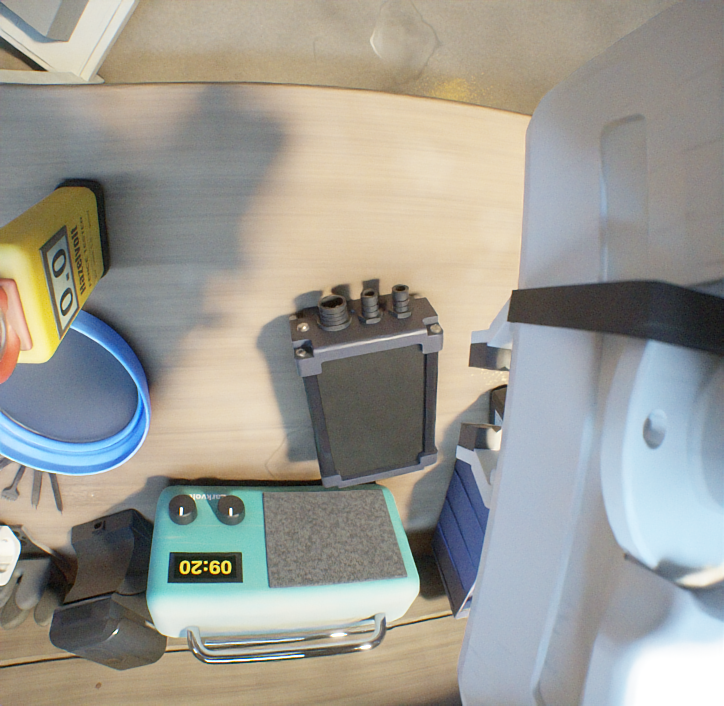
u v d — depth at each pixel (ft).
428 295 1.236
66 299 0.719
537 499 0.345
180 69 2.944
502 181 1.072
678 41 0.237
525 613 0.326
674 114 0.238
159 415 1.289
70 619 1.204
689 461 0.220
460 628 1.863
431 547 2.123
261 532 1.323
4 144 0.771
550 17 3.178
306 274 1.122
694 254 0.222
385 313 1.125
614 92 0.294
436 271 1.195
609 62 0.299
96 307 1.042
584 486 0.304
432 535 2.047
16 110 0.742
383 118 0.927
